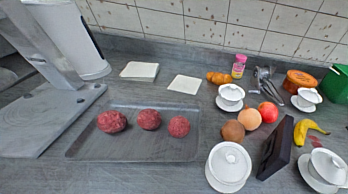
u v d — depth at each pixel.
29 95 0.371
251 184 0.319
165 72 0.593
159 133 0.371
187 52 0.663
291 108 0.553
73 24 0.382
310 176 0.349
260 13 0.562
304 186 0.336
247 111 0.396
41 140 0.299
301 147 0.420
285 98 0.598
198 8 0.546
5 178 0.256
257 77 0.578
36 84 0.430
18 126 0.313
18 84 0.418
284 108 0.546
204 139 0.385
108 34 0.597
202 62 0.704
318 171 0.304
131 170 0.300
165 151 0.338
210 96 0.525
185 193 0.285
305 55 0.703
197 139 0.370
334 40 0.648
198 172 0.319
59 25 0.360
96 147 0.319
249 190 0.309
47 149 0.303
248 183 0.319
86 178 0.276
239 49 0.674
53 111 0.354
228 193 0.281
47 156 0.293
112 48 0.643
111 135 0.345
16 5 0.274
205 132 0.403
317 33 0.623
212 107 0.483
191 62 0.694
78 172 0.281
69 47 0.402
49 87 0.409
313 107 0.557
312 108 0.554
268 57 0.700
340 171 0.296
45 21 0.340
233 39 0.638
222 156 0.278
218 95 0.508
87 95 0.411
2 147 0.278
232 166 0.265
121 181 0.282
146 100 0.456
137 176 0.293
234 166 0.266
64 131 0.337
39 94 0.385
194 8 0.546
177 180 0.300
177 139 0.367
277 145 0.275
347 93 0.573
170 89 0.516
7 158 0.279
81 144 0.314
